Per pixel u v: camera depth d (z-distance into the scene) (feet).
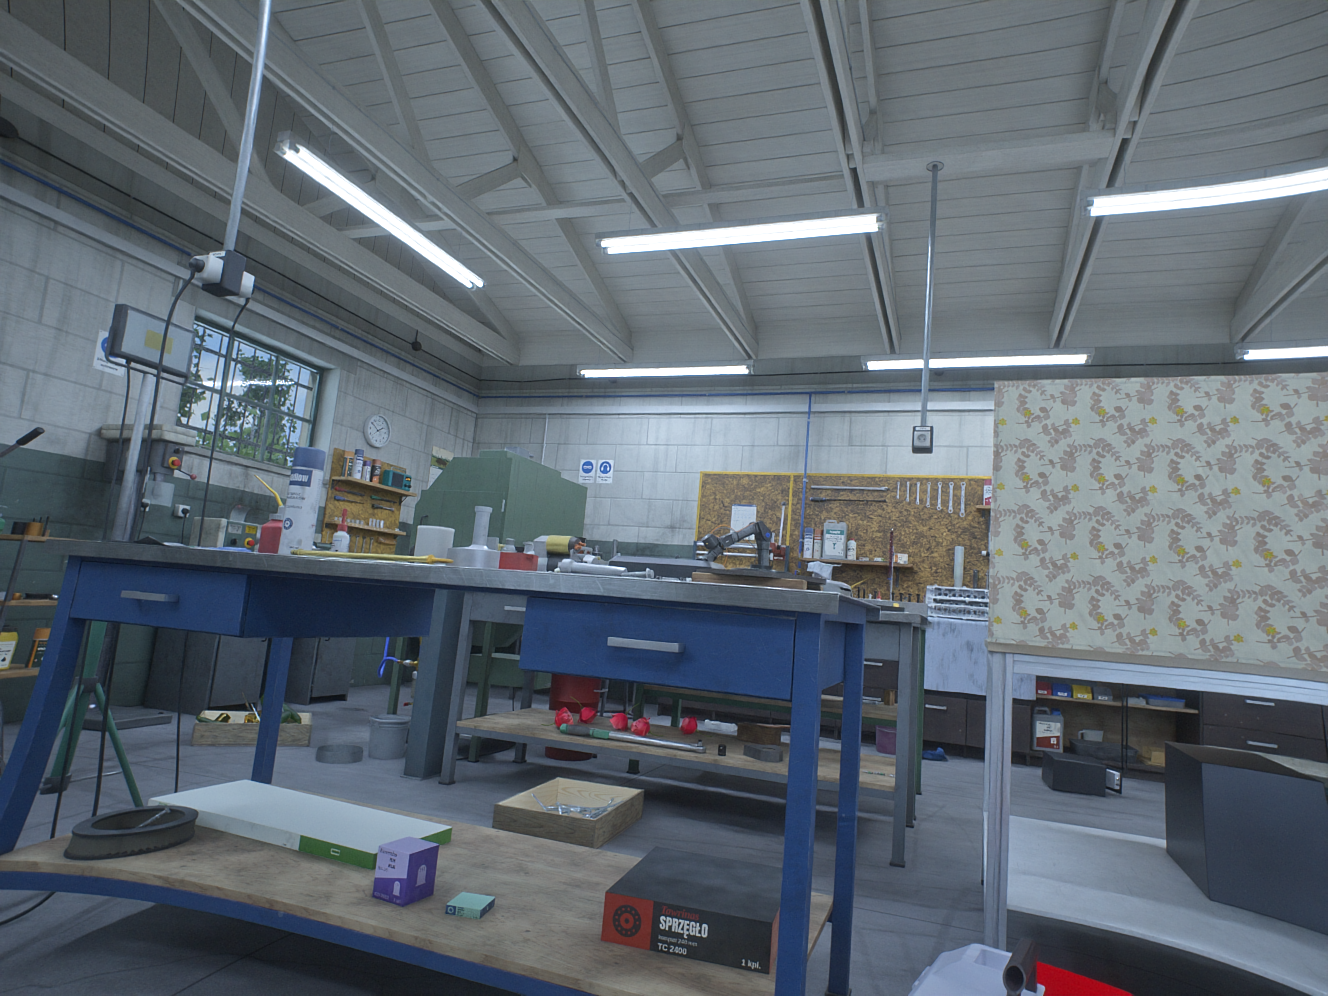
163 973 5.314
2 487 12.789
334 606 6.064
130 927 5.941
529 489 13.471
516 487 13.080
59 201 13.489
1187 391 5.477
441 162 18.617
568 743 10.242
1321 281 17.380
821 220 12.455
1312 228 16.221
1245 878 6.041
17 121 13.149
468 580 4.628
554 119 16.915
